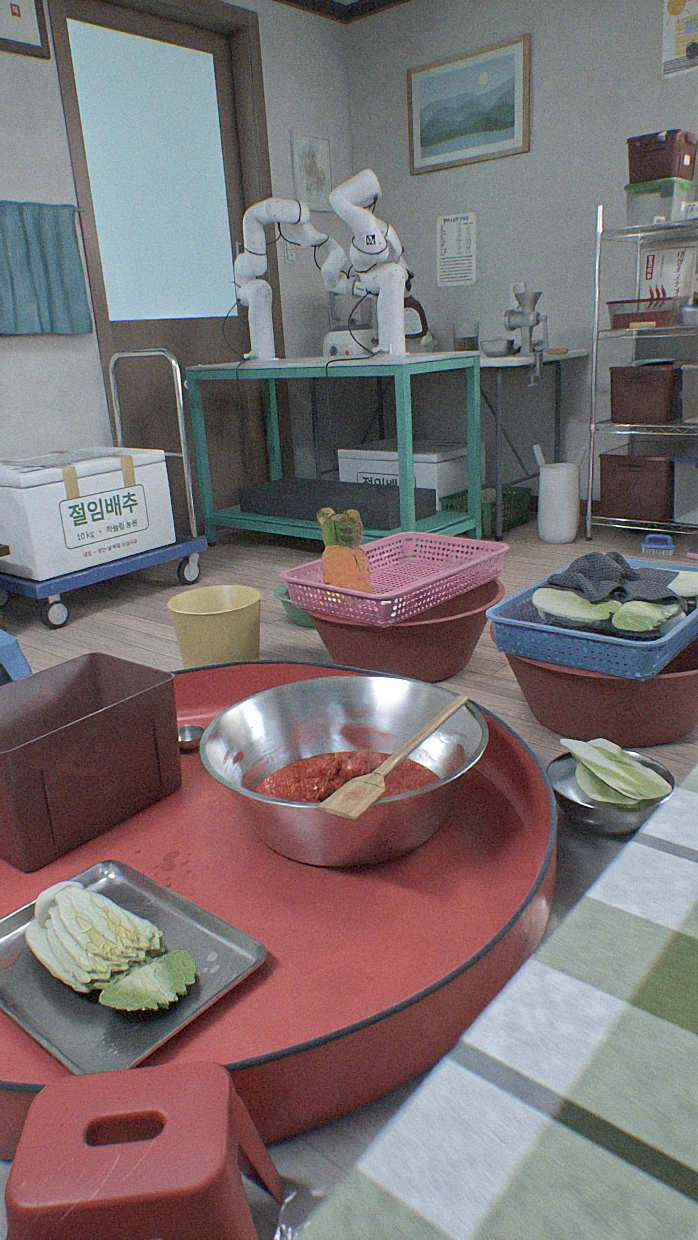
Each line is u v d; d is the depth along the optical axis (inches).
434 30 142.63
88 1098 30.96
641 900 9.22
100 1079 31.73
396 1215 6.12
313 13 146.66
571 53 129.77
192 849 59.38
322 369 118.38
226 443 153.81
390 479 149.90
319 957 48.34
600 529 140.27
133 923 49.73
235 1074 35.56
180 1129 29.50
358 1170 6.47
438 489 144.35
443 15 140.91
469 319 153.83
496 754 65.97
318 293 159.12
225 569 131.01
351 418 172.23
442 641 80.85
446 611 95.24
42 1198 27.42
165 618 109.69
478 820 60.59
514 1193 6.22
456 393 160.00
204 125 139.63
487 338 152.60
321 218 156.48
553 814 51.75
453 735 63.81
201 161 140.35
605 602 68.68
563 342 143.68
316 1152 36.97
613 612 67.76
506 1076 7.19
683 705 66.64
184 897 52.61
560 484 129.34
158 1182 27.69
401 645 80.23
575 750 60.16
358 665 83.81
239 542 147.62
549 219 139.24
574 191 135.38
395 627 78.71
